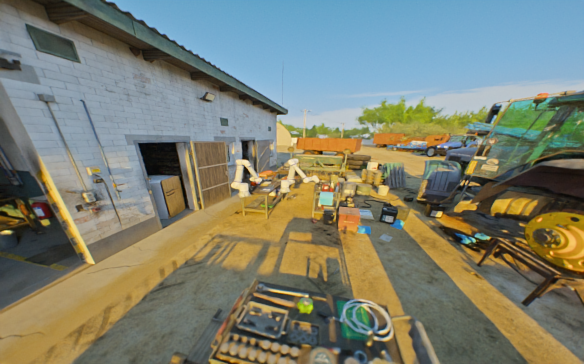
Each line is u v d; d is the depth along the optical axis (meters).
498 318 1.780
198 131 3.895
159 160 5.961
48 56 1.804
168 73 3.061
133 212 2.791
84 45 2.042
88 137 2.172
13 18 1.590
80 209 2.169
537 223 2.122
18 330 1.578
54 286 2.037
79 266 2.351
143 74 2.681
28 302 1.839
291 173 3.735
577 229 1.773
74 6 1.675
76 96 2.031
